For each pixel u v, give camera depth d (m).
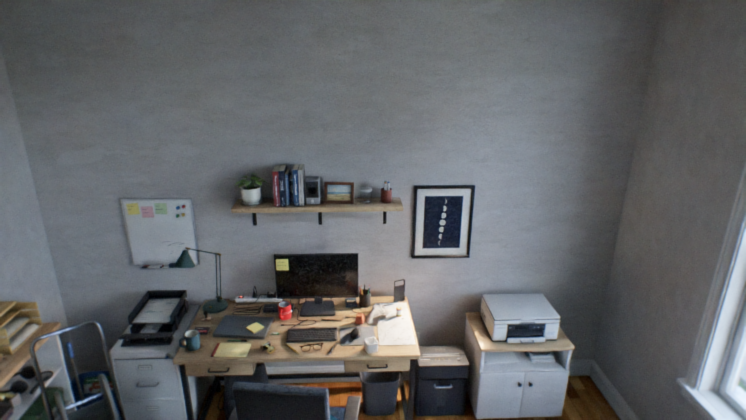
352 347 2.907
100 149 3.061
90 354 3.566
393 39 2.918
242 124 3.048
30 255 3.076
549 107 3.101
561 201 3.325
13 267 2.919
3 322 2.596
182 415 3.105
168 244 3.287
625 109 3.128
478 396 3.253
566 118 3.130
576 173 3.261
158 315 3.133
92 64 2.888
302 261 3.173
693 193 2.673
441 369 3.258
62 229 3.229
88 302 3.421
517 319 3.153
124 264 3.335
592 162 3.240
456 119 3.100
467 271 3.476
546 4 2.890
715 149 2.510
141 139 3.051
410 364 2.901
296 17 2.851
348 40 2.908
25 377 2.735
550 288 3.555
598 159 3.235
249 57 2.915
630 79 3.064
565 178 3.270
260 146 3.101
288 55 2.921
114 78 2.920
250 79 2.958
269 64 2.934
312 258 3.169
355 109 3.049
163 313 3.156
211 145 3.084
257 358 2.804
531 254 3.453
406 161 3.179
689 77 2.695
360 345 2.926
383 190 3.114
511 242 3.414
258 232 3.301
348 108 3.045
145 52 2.879
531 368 3.242
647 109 3.073
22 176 3.009
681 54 2.757
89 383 3.318
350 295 3.275
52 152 3.053
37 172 3.092
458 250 3.405
